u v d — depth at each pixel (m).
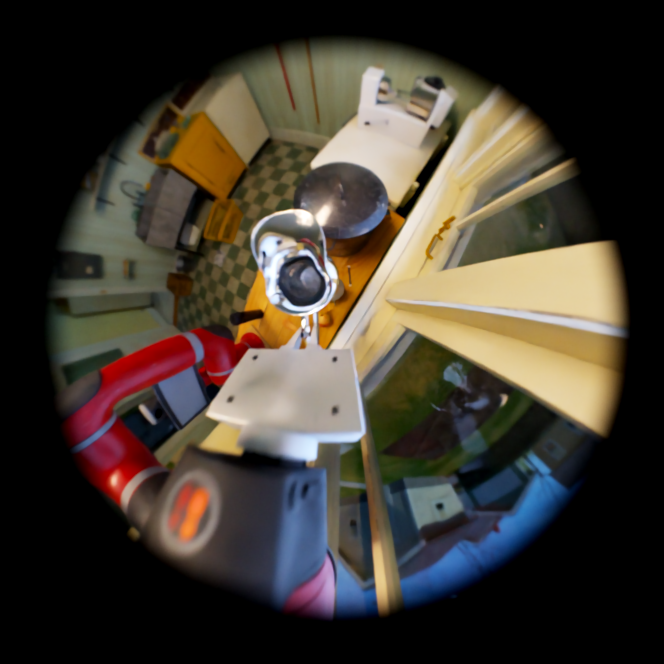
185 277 1.428
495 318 0.082
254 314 0.602
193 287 1.538
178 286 1.282
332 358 0.125
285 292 0.204
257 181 1.096
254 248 0.130
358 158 0.422
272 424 0.071
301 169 1.055
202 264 1.433
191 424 0.978
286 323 0.685
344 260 0.597
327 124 0.602
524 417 2.065
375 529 0.065
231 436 0.412
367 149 0.397
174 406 0.222
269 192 1.155
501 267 0.072
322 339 0.710
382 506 0.093
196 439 0.894
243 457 0.050
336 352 0.134
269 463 0.050
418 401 1.851
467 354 0.125
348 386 0.099
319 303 0.193
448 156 0.214
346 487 3.396
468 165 0.166
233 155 0.707
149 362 0.127
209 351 0.301
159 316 1.709
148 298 1.540
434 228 0.320
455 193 0.266
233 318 0.474
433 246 0.344
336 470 0.321
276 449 0.052
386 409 1.918
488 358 0.095
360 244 0.472
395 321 0.376
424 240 0.336
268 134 0.752
